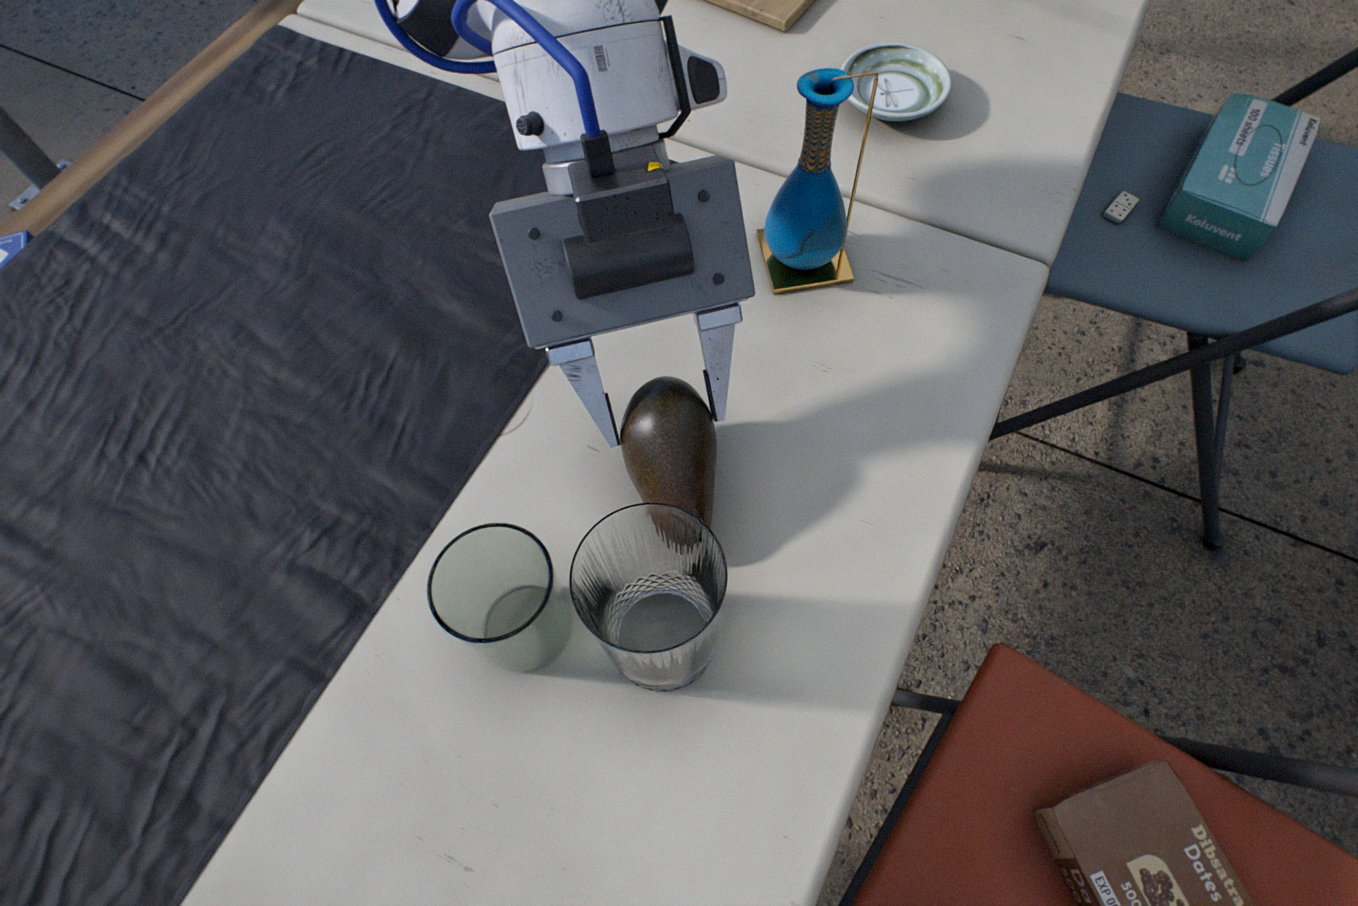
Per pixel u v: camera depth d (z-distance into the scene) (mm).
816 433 556
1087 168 674
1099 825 647
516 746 464
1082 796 658
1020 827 690
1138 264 972
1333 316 824
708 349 485
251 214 659
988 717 732
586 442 556
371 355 592
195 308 615
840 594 503
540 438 558
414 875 434
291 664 487
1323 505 1327
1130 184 1033
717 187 433
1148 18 1910
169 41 1932
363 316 609
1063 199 652
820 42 748
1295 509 1325
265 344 598
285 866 437
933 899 666
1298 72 1814
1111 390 1043
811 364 583
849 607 499
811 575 509
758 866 433
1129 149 1062
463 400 572
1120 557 1292
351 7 783
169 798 453
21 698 481
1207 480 1154
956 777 709
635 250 425
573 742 465
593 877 432
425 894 430
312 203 663
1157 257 977
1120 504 1334
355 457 553
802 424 560
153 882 434
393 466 549
